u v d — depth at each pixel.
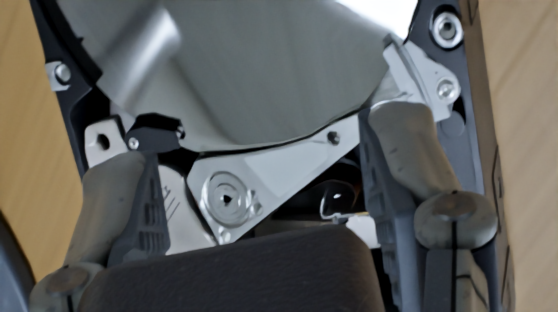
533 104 0.230
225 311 0.066
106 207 0.159
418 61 0.212
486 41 0.228
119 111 0.256
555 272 0.244
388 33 0.210
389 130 0.164
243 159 0.231
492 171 0.226
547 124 0.231
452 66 0.206
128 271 0.073
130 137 0.238
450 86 0.211
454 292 0.124
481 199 0.140
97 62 0.235
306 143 0.224
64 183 0.280
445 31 0.205
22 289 0.291
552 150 0.233
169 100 0.232
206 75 0.227
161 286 0.071
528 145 0.234
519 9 0.223
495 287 0.139
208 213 0.240
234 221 0.238
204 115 0.231
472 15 0.214
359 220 0.249
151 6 0.225
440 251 0.133
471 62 0.210
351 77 0.216
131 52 0.231
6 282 0.290
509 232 0.244
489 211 0.137
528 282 0.248
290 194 0.230
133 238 0.151
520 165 0.237
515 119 0.233
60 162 0.278
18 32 0.266
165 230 0.179
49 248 0.291
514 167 0.237
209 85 0.228
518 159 0.236
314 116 0.222
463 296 0.123
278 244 0.073
